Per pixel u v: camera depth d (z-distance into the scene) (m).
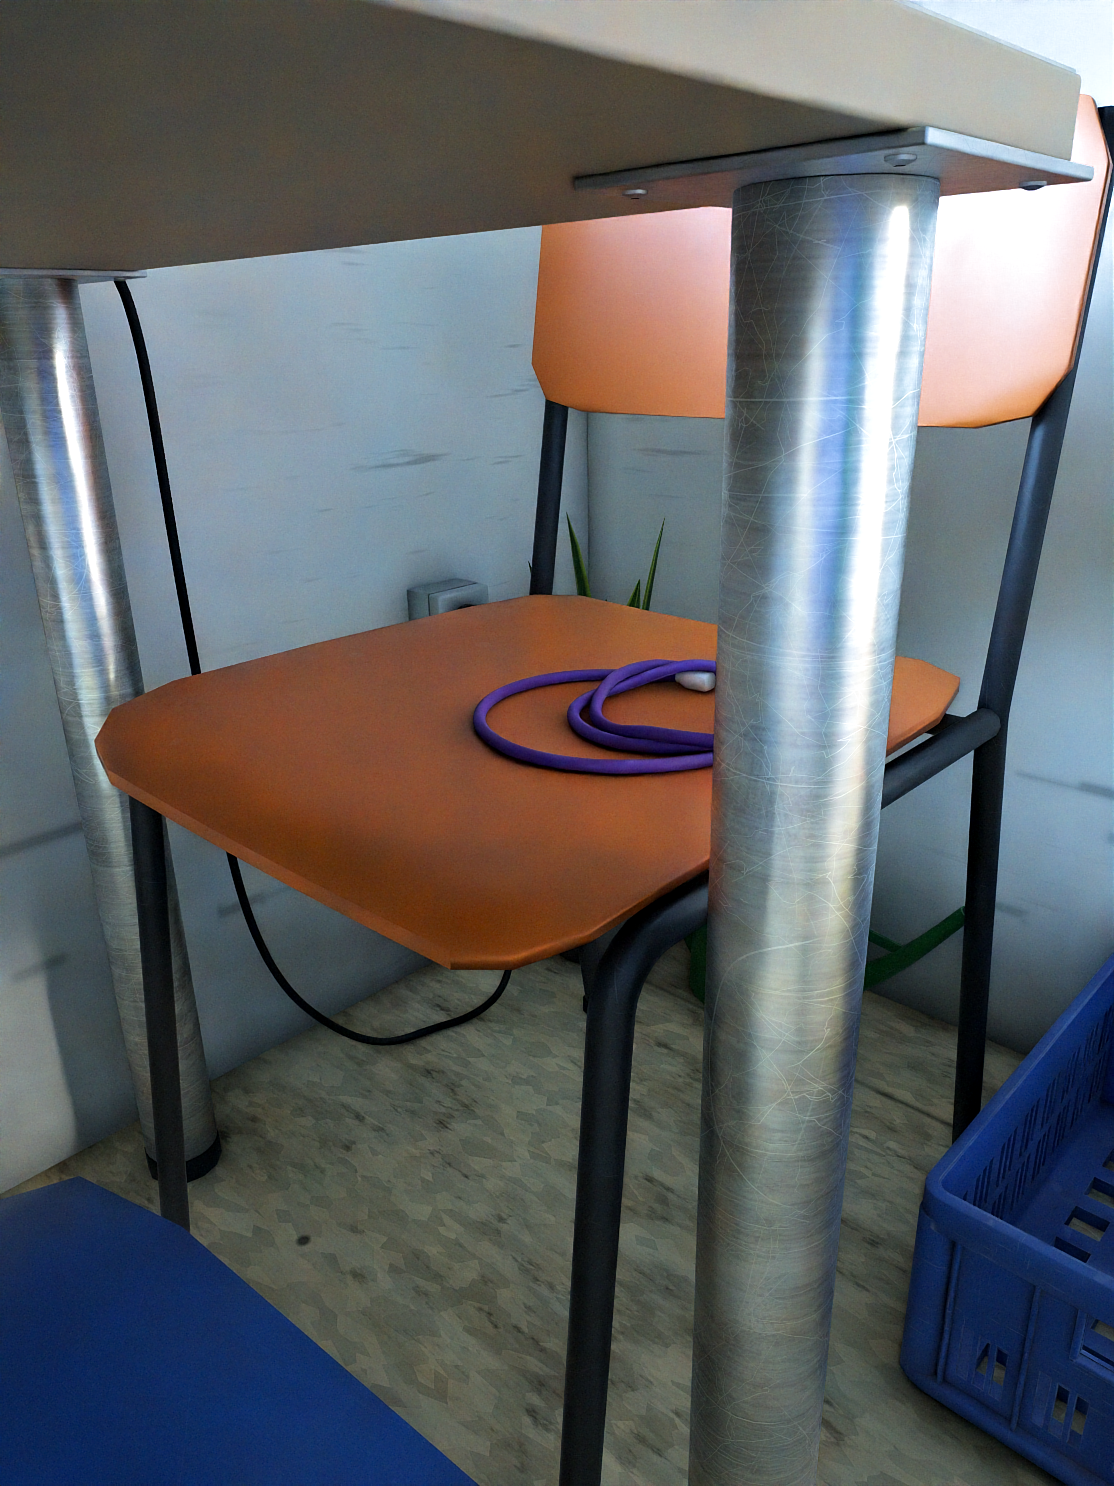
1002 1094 0.754
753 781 0.366
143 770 0.615
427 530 1.089
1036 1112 0.818
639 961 0.438
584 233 0.839
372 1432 0.220
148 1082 0.887
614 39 0.179
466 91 0.202
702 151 0.278
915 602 1.009
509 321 1.103
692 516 1.156
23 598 0.818
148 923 0.727
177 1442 0.221
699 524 1.153
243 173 0.296
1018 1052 1.066
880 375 0.314
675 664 0.674
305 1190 0.915
